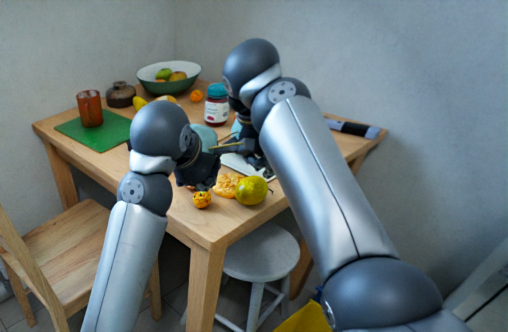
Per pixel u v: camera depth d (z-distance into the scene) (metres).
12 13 1.006
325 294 0.352
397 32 0.822
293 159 0.388
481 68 0.740
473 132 0.801
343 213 0.348
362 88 0.939
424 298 0.295
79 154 1.005
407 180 0.961
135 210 0.399
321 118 0.393
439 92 0.814
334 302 0.335
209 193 0.741
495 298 0.456
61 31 1.113
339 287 0.333
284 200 0.766
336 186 0.357
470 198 0.867
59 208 1.520
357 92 0.953
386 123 0.934
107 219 1.249
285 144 0.397
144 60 1.356
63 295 1.011
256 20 1.080
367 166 1.029
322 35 0.953
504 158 0.781
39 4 1.034
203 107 1.145
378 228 0.340
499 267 0.436
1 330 1.507
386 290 0.302
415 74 0.834
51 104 1.231
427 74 0.816
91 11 1.134
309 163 0.375
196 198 0.740
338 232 0.349
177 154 0.401
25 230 1.477
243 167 0.844
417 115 0.870
